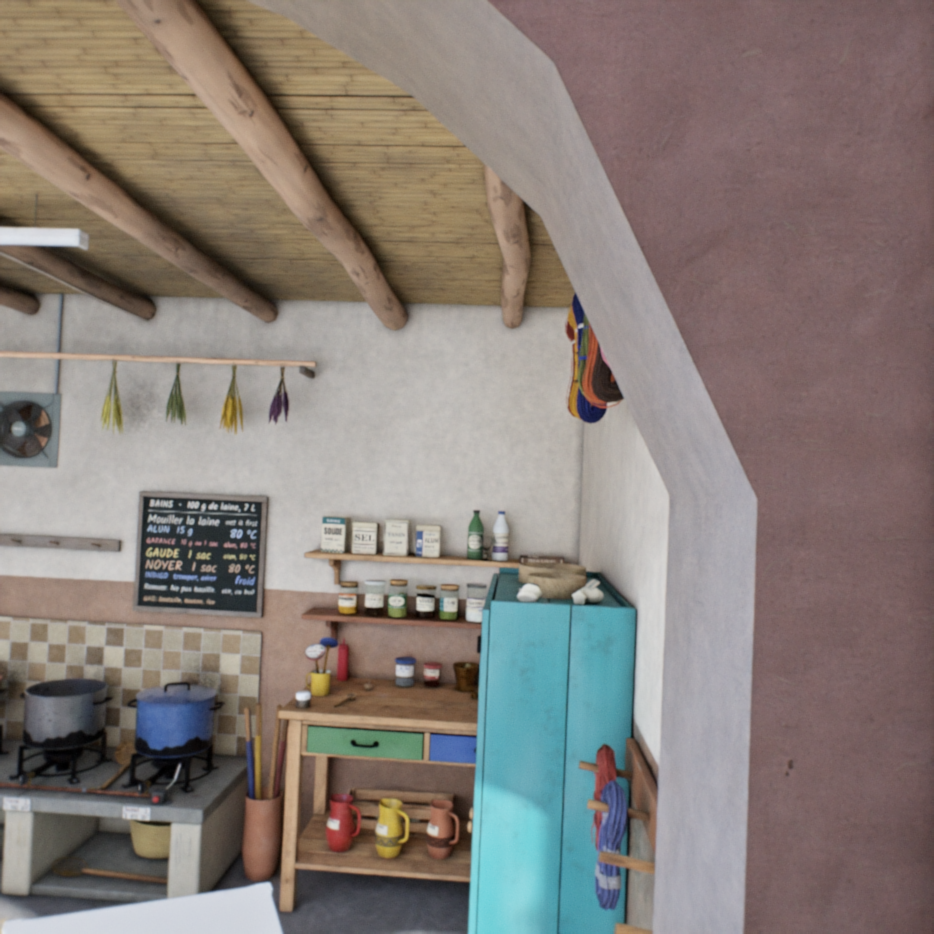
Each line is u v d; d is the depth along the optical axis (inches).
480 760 75.90
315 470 152.57
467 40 23.61
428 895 134.22
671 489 30.28
